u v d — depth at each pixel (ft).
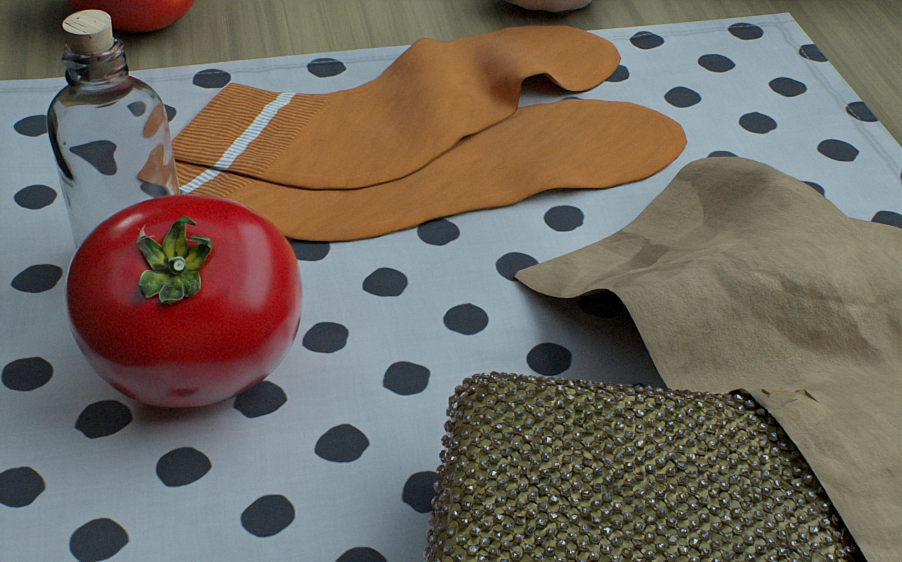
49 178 1.652
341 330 1.446
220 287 1.247
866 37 1.945
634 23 1.968
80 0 1.841
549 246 1.561
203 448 1.313
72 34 1.295
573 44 1.901
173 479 1.282
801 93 1.822
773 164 1.693
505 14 1.985
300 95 1.792
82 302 1.255
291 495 1.269
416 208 1.599
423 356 1.417
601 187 1.643
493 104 1.771
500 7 2.001
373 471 1.293
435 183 1.634
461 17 1.976
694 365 1.298
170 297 1.232
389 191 1.628
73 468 1.291
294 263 1.317
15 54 1.882
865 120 1.773
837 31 1.957
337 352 1.420
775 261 1.335
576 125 1.742
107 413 1.348
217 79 1.833
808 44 1.922
